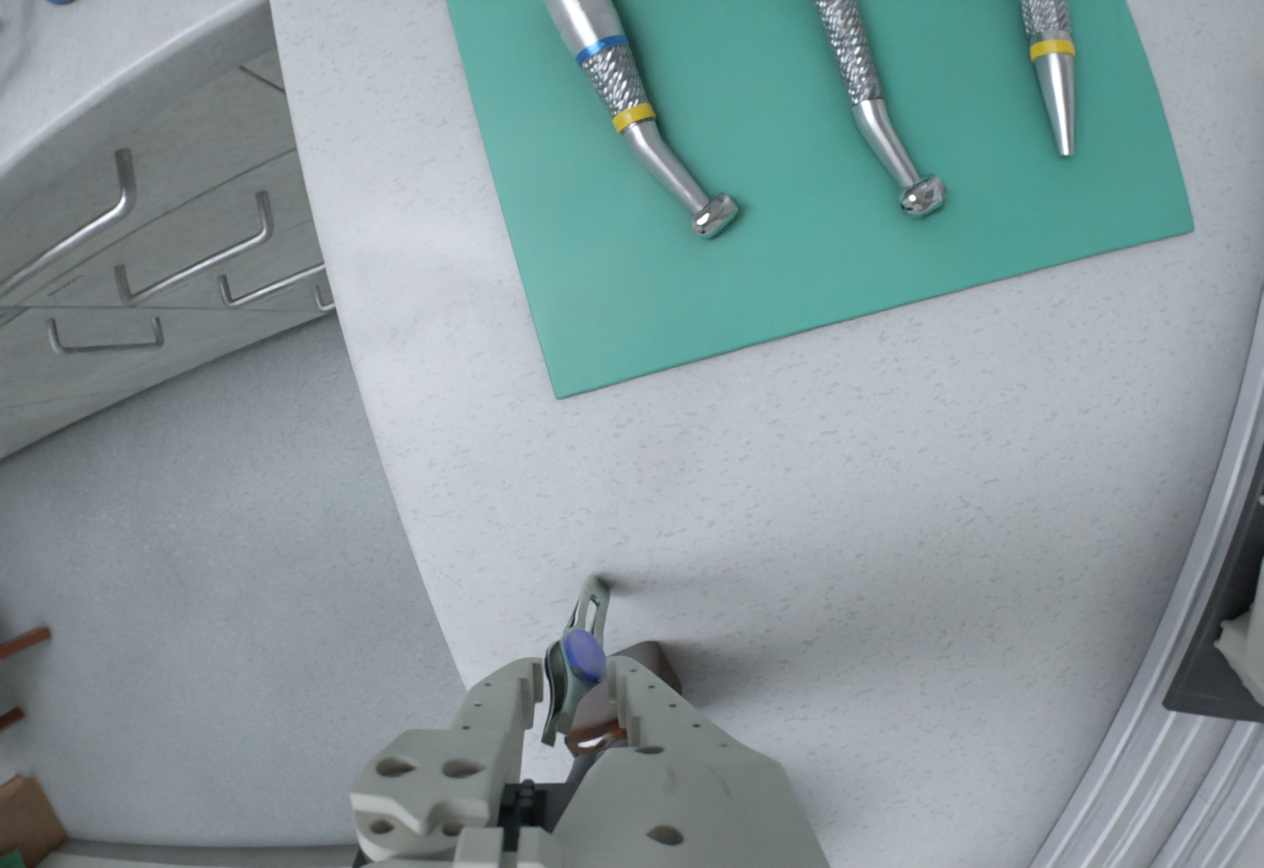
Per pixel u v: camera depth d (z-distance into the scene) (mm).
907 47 194
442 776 84
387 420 224
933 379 214
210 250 517
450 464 225
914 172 193
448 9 199
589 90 201
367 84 207
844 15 182
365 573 1191
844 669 231
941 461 218
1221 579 187
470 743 95
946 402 215
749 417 219
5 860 1044
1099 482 217
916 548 223
